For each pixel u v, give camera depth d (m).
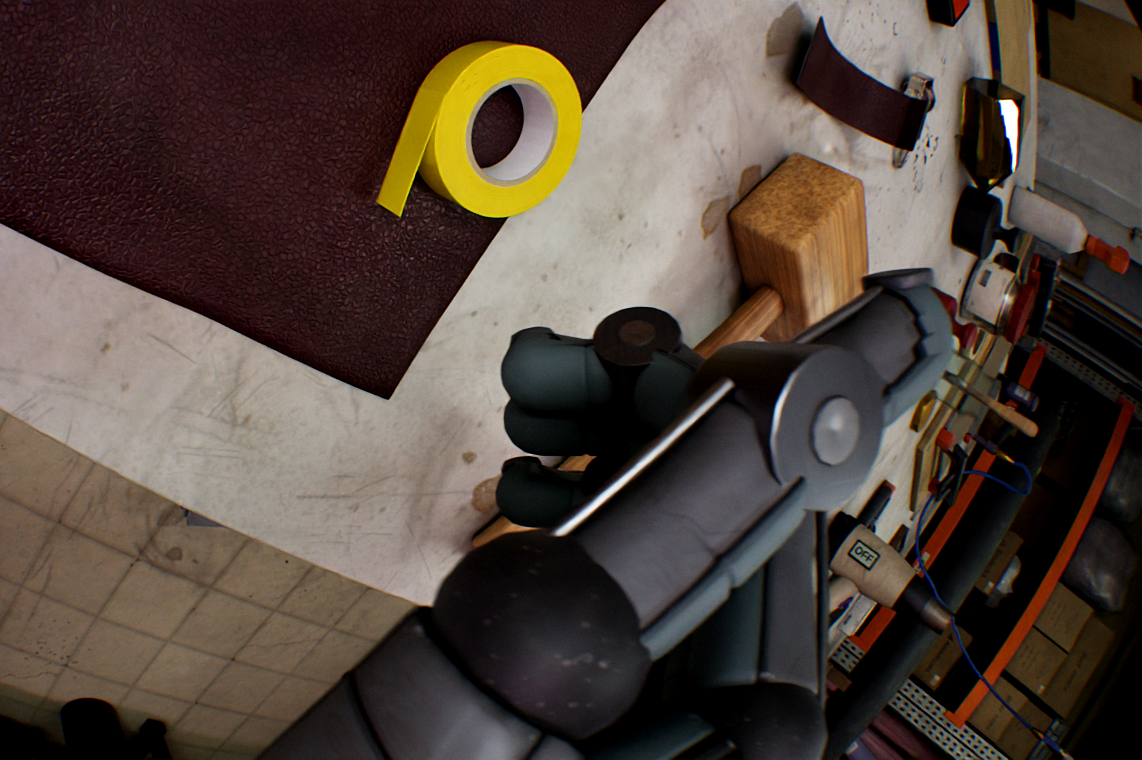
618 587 0.067
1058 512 2.480
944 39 0.454
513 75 0.226
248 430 0.259
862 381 0.072
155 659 1.342
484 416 0.331
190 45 0.179
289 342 0.252
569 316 0.332
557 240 0.305
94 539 1.127
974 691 1.965
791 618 0.077
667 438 0.076
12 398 0.194
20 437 0.956
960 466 0.982
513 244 0.292
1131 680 1.699
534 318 0.319
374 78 0.220
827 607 0.083
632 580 0.068
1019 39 0.569
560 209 0.297
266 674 1.574
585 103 0.275
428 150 0.228
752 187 0.370
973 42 0.502
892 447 0.858
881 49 0.394
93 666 1.244
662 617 0.066
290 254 0.235
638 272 0.346
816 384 0.070
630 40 0.272
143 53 0.171
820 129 0.387
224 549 1.323
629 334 0.124
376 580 0.343
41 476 1.009
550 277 0.313
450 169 0.232
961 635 2.175
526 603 0.064
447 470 0.334
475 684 0.063
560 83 0.240
